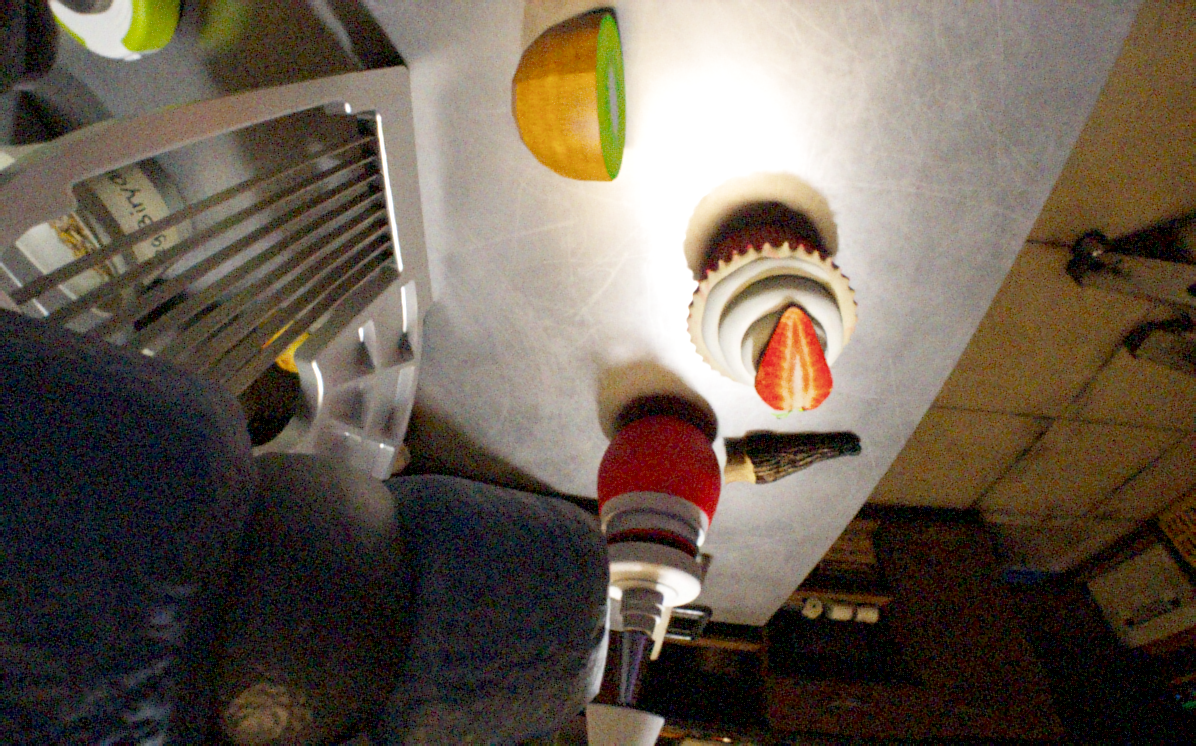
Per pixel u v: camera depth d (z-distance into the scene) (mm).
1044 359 987
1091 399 1022
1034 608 1521
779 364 134
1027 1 94
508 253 208
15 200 54
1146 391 947
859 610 1337
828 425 237
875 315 184
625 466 224
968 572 1282
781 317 133
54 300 224
